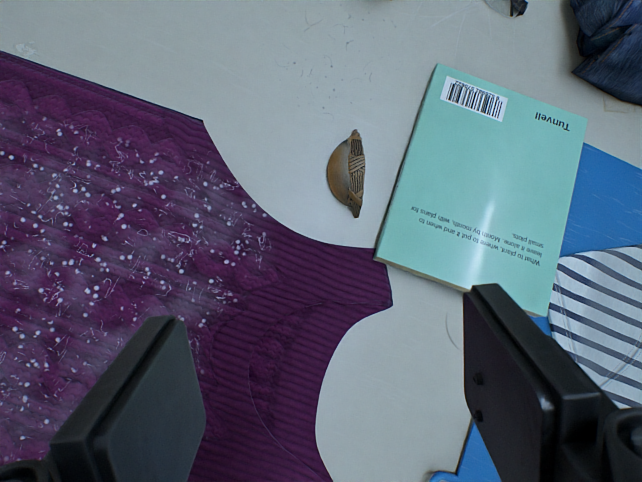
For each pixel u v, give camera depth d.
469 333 0.095
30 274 0.430
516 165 0.502
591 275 0.513
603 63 0.503
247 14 0.519
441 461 0.472
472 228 0.480
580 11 0.538
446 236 0.475
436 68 0.519
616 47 0.482
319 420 0.461
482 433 0.093
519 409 0.070
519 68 0.559
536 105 0.522
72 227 0.442
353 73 0.526
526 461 0.070
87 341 0.428
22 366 0.417
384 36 0.540
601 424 0.064
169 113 0.478
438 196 0.484
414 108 0.530
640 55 0.485
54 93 0.461
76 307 0.431
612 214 0.534
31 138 0.449
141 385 0.077
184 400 0.095
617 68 0.523
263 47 0.515
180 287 0.448
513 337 0.075
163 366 0.086
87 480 0.064
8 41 0.476
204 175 0.467
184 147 0.470
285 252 0.468
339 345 0.475
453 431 0.478
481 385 0.090
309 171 0.500
